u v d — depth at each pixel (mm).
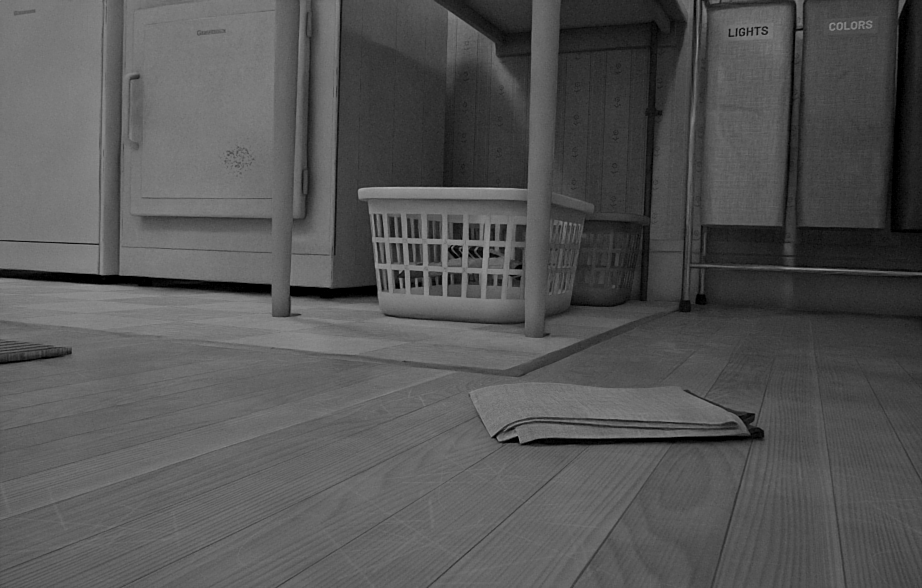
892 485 532
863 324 1852
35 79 2458
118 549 383
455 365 996
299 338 1242
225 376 878
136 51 2261
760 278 2358
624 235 2132
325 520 435
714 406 679
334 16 2047
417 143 2484
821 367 1100
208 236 2235
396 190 1572
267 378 874
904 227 1904
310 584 352
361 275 2211
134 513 434
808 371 1058
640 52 2497
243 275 2188
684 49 2442
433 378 911
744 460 588
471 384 880
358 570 369
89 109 2369
